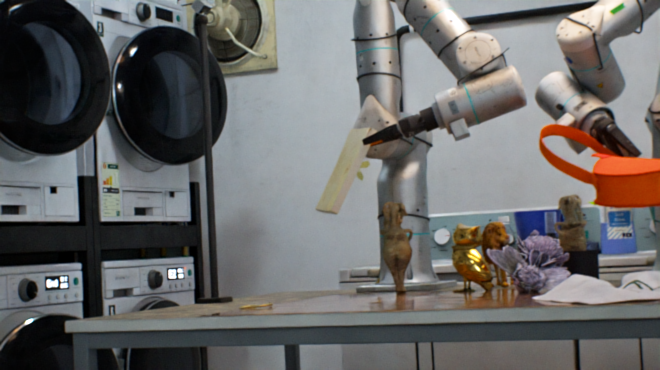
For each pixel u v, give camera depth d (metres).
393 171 2.965
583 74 2.718
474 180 4.393
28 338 3.525
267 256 4.736
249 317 2.112
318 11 4.672
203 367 4.615
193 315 2.228
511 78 2.665
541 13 4.277
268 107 4.751
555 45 4.283
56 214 3.855
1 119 3.512
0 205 3.609
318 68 4.666
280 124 4.727
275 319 2.094
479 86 2.679
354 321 2.041
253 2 4.992
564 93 2.726
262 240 4.747
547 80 2.783
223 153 4.830
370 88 2.921
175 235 4.494
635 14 2.687
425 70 4.483
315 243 4.651
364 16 2.934
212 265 2.748
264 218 4.746
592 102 2.670
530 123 4.313
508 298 2.255
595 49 2.669
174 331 2.177
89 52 3.748
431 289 2.864
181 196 4.570
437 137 4.457
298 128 4.694
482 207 4.378
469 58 2.711
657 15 4.138
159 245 4.388
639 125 4.154
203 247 4.857
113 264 4.119
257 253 4.755
